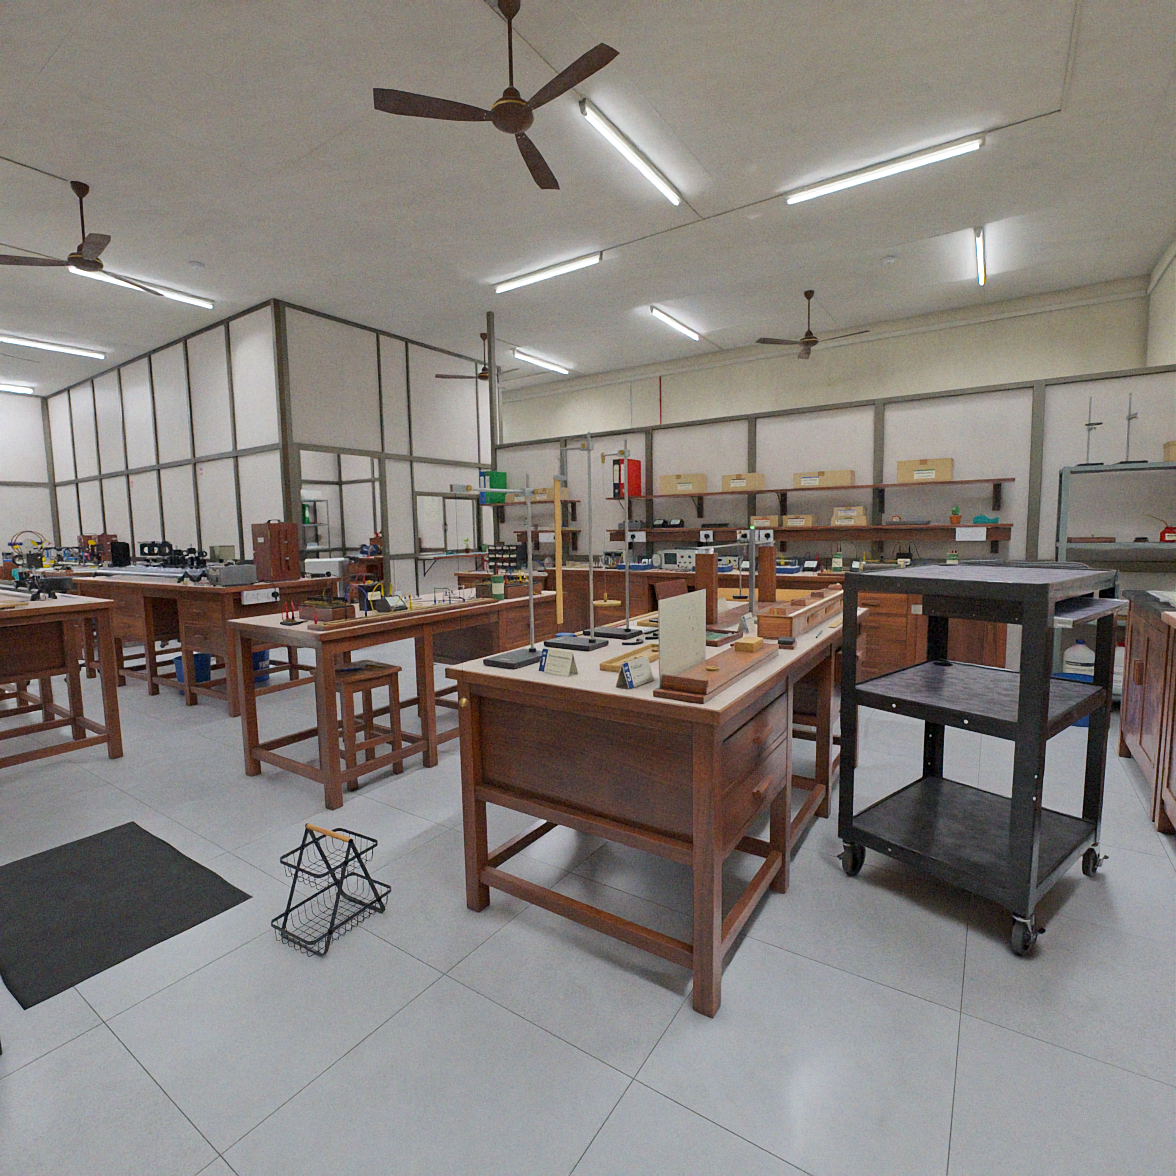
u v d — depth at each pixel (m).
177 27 2.800
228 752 3.429
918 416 4.497
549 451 6.405
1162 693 2.374
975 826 2.046
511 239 5.006
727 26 2.877
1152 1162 1.130
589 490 2.102
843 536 4.652
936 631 2.421
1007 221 4.812
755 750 1.701
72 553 9.116
